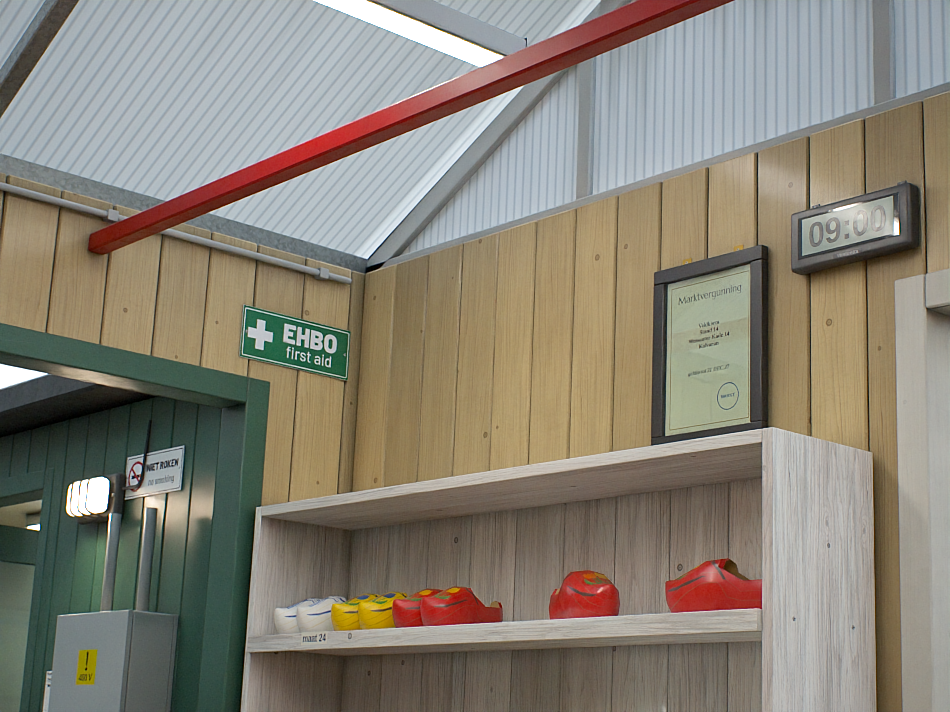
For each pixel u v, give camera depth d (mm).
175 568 4360
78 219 3484
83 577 4726
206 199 3145
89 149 3492
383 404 3810
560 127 3596
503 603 3340
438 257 3760
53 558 4885
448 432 3612
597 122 3508
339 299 3907
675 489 3048
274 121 3576
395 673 3555
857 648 2638
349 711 3649
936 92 2838
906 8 2944
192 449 4411
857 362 2820
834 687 2584
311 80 3510
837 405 2835
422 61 3556
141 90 3401
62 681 4397
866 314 2831
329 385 3848
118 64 3329
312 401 3809
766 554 2546
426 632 3104
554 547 3260
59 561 4855
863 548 2689
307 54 3448
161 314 3581
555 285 3442
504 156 3722
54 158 3485
